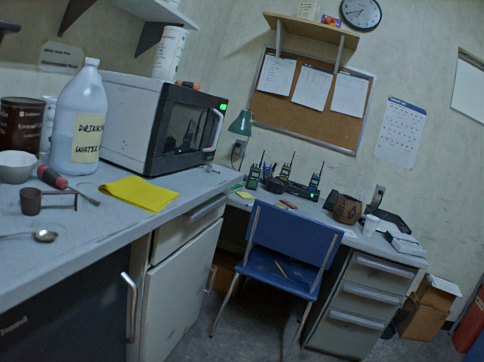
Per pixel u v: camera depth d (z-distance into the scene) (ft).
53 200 1.594
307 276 4.555
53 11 2.081
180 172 3.178
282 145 6.307
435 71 5.079
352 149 5.866
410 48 5.172
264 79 6.102
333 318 4.323
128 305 2.522
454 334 5.171
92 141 2.139
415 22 5.009
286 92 5.996
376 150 5.753
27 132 1.860
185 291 3.489
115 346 2.047
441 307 4.965
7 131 1.719
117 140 2.608
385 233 4.513
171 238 2.615
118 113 2.566
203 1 4.834
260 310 5.667
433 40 4.955
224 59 6.374
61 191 1.485
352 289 4.060
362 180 5.930
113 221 1.649
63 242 1.234
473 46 4.619
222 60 6.391
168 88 2.384
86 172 2.249
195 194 2.612
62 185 1.755
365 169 5.880
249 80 6.294
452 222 5.408
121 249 1.874
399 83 5.390
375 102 5.614
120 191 2.083
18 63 1.952
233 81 6.395
